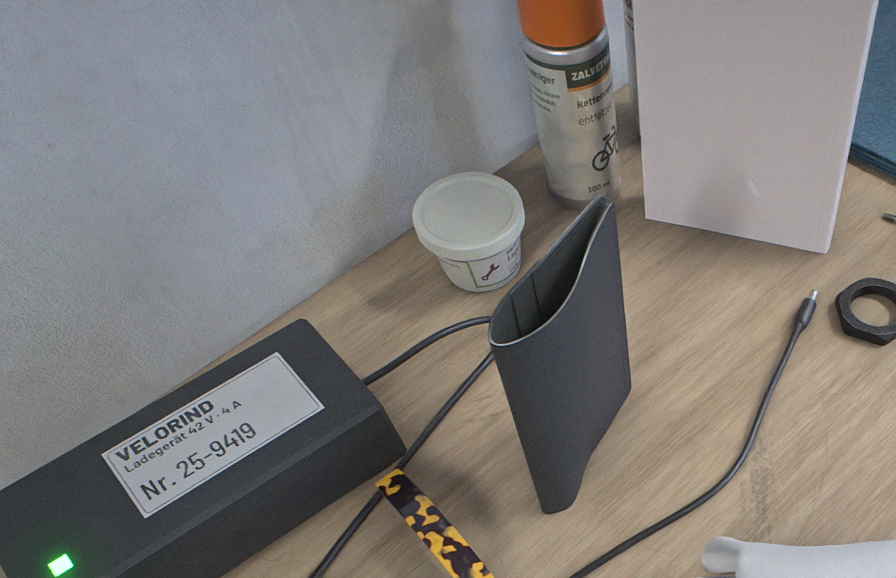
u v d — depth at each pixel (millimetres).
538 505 459
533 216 558
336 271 542
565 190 547
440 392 492
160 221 438
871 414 489
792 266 541
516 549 446
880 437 482
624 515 457
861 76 439
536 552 446
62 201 398
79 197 402
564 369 366
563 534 451
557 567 442
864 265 543
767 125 475
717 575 441
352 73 468
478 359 503
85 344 448
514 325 356
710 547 406
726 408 490
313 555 443
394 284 529
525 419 375
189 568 409
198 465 405
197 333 494
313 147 477
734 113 474
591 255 357
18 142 370
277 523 429
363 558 443
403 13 469
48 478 401
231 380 428
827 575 358
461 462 470
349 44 456
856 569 359
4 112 360
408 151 527
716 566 395
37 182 385
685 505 460
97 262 427
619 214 560
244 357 435
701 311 523
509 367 341
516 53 544
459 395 487
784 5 415
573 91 483
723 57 447
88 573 379
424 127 525
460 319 517
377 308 520
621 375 466
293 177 479
